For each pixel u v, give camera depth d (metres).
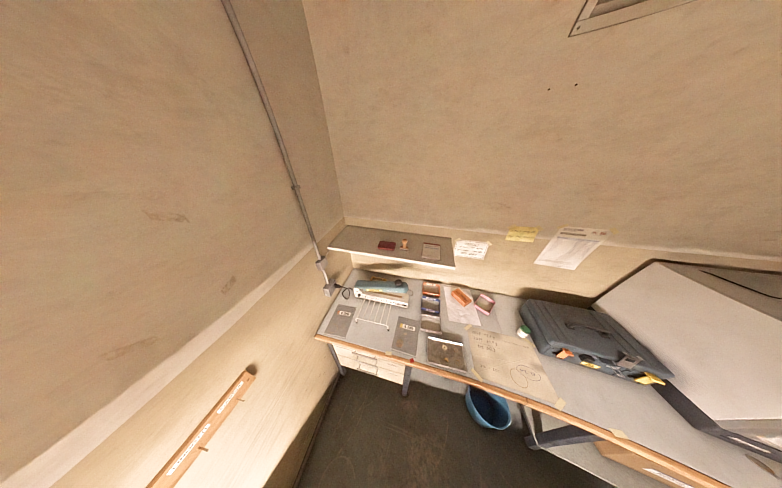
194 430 0.542
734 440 0.787
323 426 1.346
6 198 0.294
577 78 0.653
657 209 0.819
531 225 0.970
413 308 1.204
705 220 0.815
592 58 0.627
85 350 0.360
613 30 0.598
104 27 0.346
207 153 0.461
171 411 0.486
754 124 0.664
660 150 0.717
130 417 0.428
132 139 0.364
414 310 1.191
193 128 0.434
